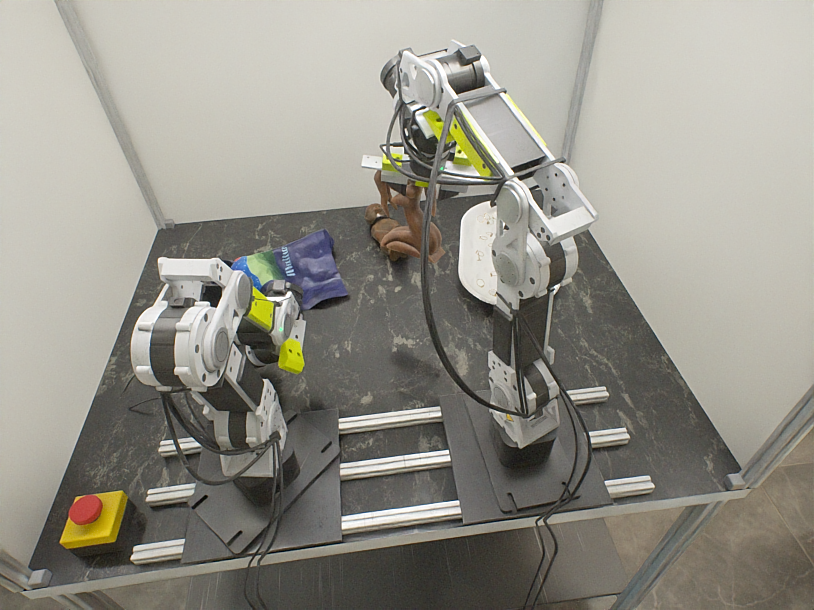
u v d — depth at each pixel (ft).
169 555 2.492
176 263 1.818
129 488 2.802
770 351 2.480
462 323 3.596
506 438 2.571
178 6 3.454
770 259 2.418
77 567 2.523
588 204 1.818
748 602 4.749
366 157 2.705
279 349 2.707
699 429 2.950
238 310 1.960
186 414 3.129
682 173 2.996
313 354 3.436
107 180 3.713
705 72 2.722
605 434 2.872
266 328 2.336
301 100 3.966
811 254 2.197
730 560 5.003
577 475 2.681
